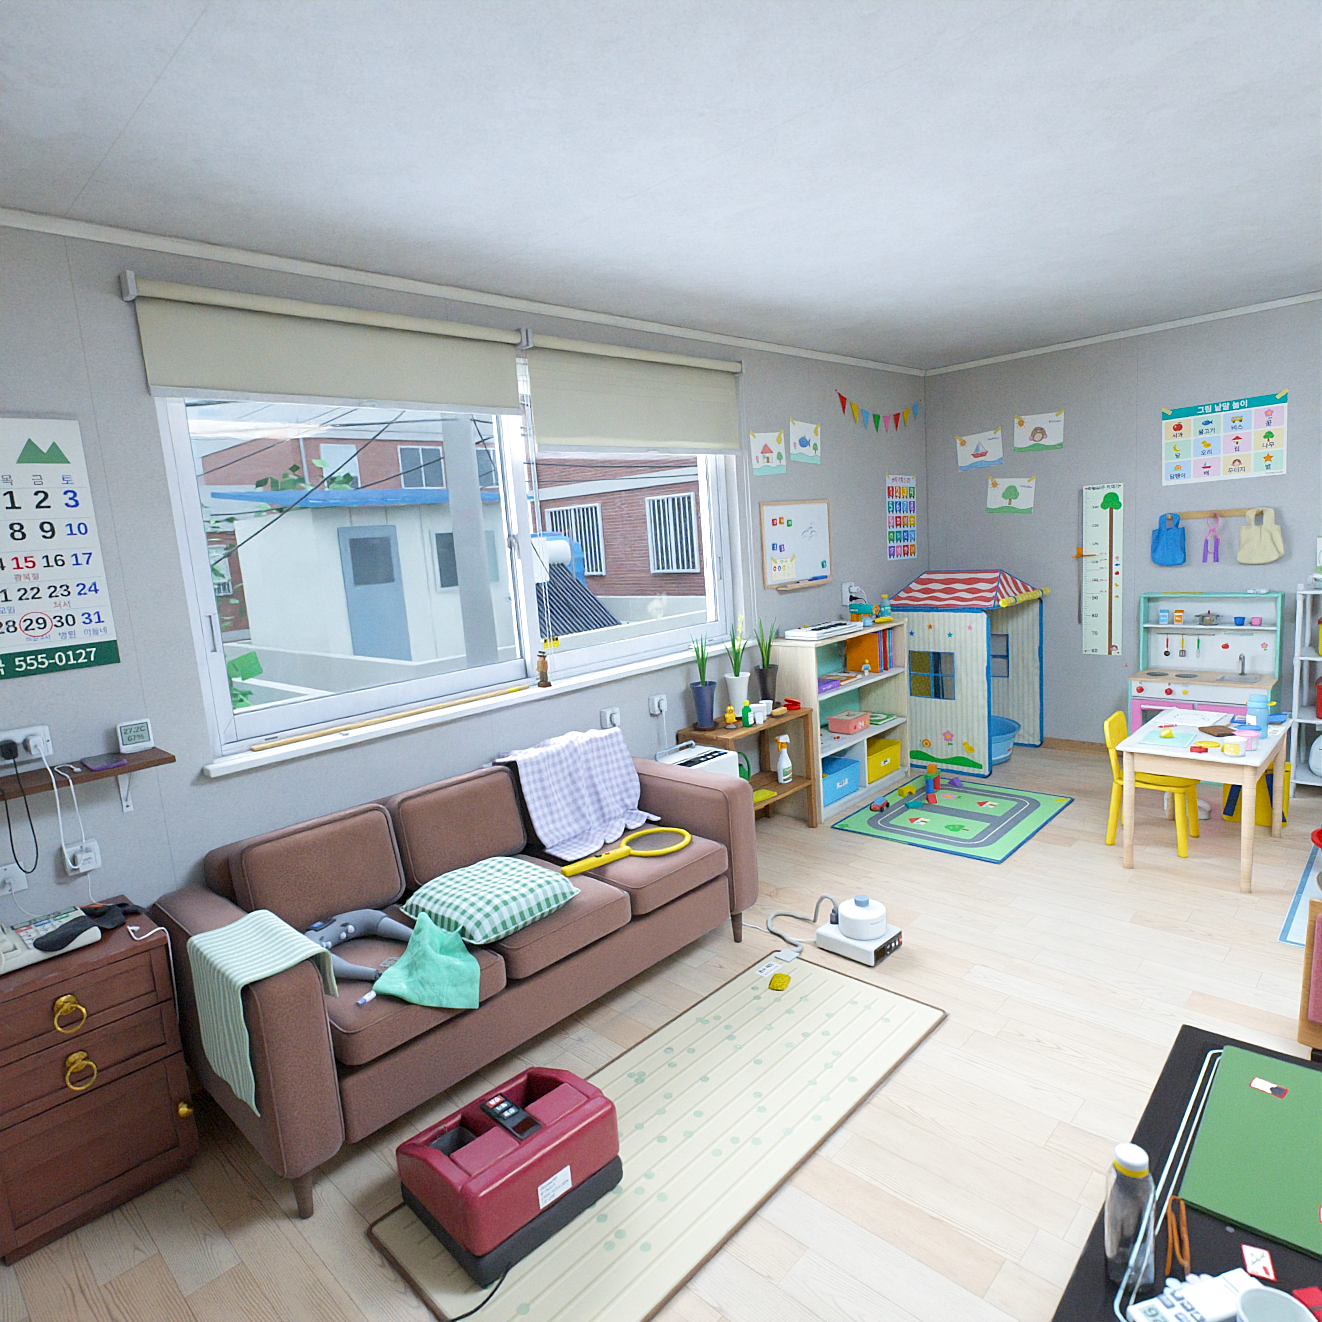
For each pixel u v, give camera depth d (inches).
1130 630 179.14
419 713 110.29
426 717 107.70
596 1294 63.05
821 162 79.12
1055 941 109.23
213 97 60.28
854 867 137.00
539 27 54.97
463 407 110.24
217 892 87.46
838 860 140.29
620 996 104.07
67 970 70.20
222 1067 73.02
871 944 106.59
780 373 160.85
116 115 61.68
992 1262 63.59
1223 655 167.19
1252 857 117.54
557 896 89.81
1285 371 153.96
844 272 115.27
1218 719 135.76
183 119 62.94
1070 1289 48.32
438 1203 66.61
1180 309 154.93
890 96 67.59
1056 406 182.18
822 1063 87.79
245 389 91.09
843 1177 72.87
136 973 74.37
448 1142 74.05
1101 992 97.20
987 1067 85.72
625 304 122.98
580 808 111.56
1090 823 147.97
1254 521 159.62
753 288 119.71
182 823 89.58
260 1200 75.31
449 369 108.82
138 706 86.01
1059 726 192.81
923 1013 95.18
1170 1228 50.36
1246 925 109.59
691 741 136.65
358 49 55.87
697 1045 92.46
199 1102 89.72
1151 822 146.33
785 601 166.05
